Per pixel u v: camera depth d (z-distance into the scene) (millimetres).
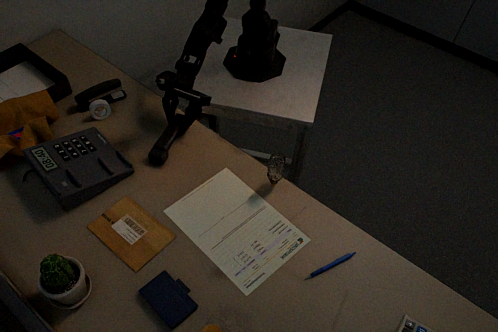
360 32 3015
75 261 854
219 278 921
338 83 2687
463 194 2182
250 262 943
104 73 1323
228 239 977
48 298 871
